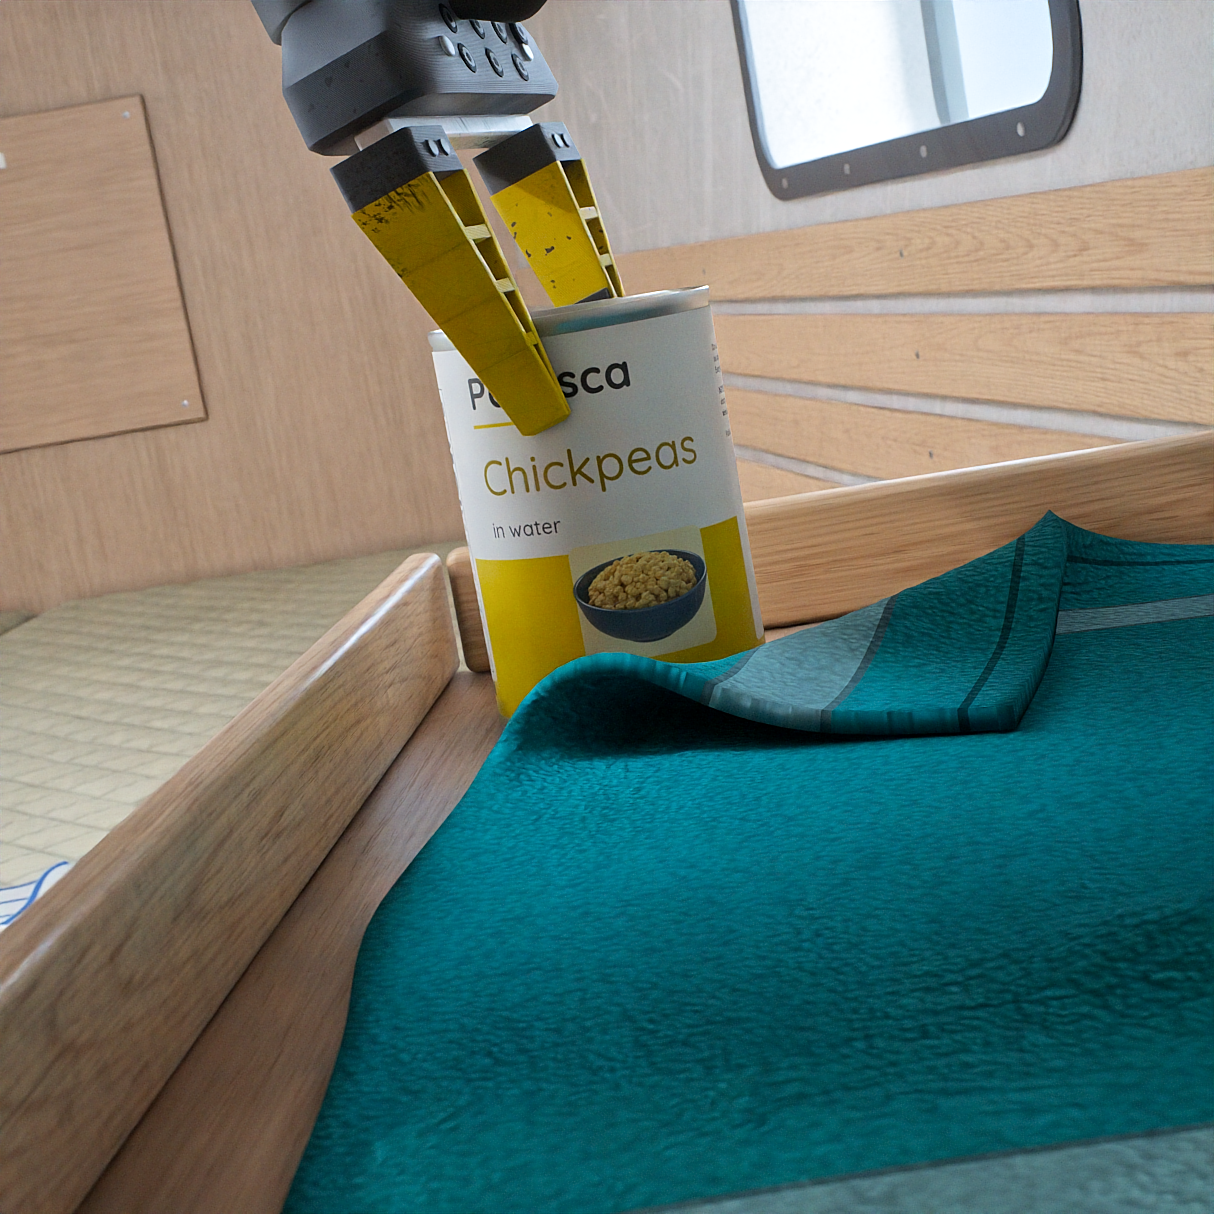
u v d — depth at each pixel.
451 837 0.469
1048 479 0.667
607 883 0.422
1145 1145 0.272
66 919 0.332
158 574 2.775
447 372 0.574
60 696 2.010
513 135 0.622
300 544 2.755
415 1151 0.307
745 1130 0.297
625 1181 0.287
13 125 2.677
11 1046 0.301
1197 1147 0.269
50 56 2.672
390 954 0.399
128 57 2.665
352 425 2.724
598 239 0.638
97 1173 0.326
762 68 1.448
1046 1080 0.296
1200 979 0.317
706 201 1.657
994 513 0.670
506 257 2.674
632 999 0.355
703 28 1.562
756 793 0.471
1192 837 0.390
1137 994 0.317
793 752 0.501
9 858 1.412
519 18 0.563
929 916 0.371
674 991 0.356
